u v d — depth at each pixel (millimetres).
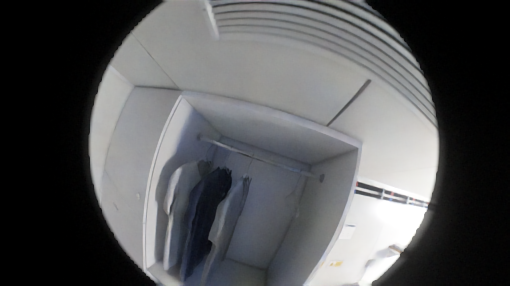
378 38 80
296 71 228
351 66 145
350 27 89
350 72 168
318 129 385
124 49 183
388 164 428
